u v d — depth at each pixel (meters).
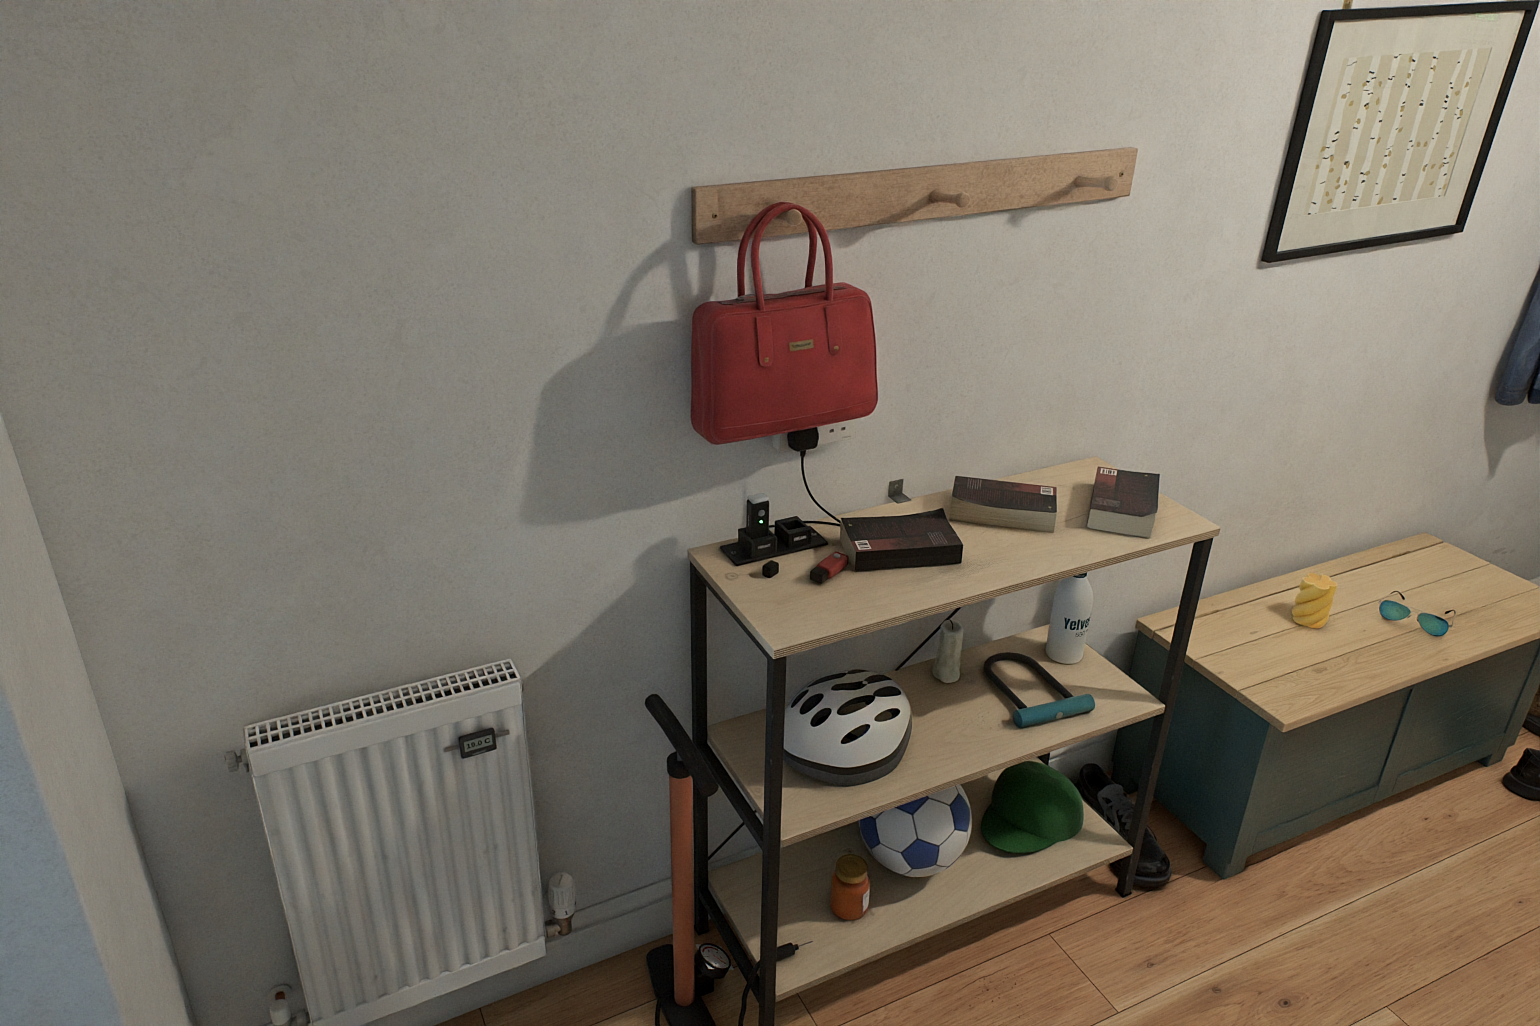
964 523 1.940
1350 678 2.283
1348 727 2.350
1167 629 2.424
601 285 1.604
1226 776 2.325
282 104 1.331
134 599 1.502
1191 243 2.093
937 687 2.151
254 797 1.710
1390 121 2.180
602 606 1.847
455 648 1.755
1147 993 2.149
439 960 1.890
